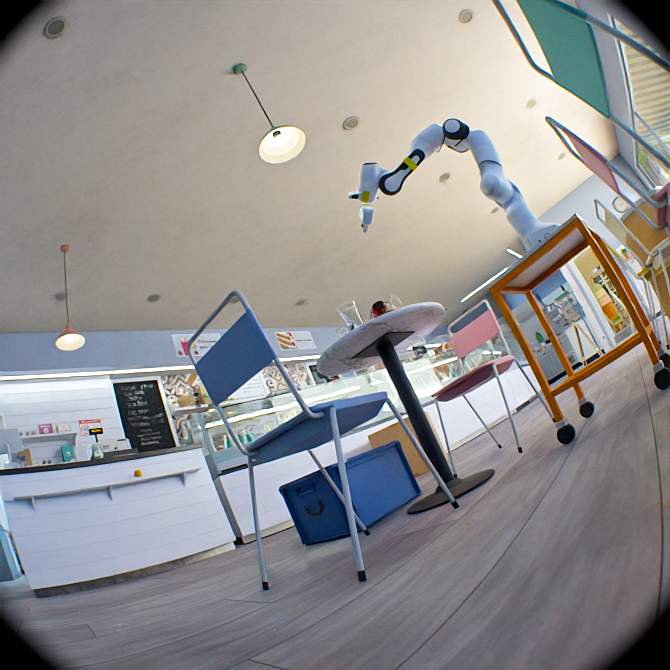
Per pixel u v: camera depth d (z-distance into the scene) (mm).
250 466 1257
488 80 3595
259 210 4404
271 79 2856
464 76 3466
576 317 7217
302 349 7661
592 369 1119
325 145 3858
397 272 7431
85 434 4436
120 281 4381
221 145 3322
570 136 818
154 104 2586
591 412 1408
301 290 6582
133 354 5280
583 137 5223
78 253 3616
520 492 948
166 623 821
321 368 1746
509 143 4860
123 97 2373
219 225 4342
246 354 1128
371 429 4007
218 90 2749
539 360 9807
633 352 2813
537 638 264
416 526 1203
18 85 1695
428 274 8113
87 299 4345
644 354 2118
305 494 1761
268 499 3152
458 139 1519
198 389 6075
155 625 809
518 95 3939
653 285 2148
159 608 1048
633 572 263
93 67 1983
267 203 4351
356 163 4297
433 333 11563
